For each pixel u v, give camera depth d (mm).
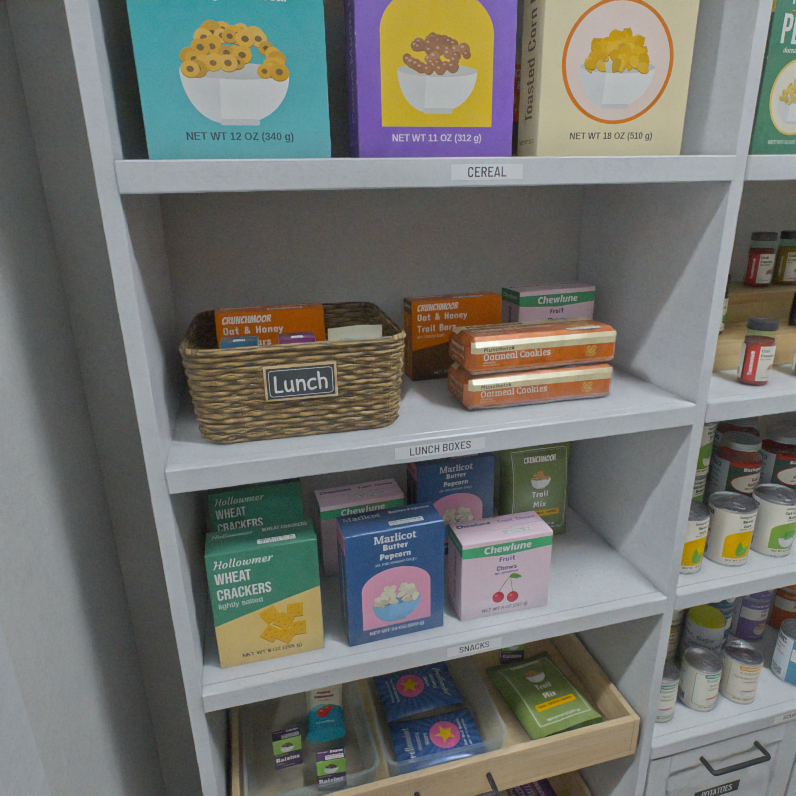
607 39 714
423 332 977
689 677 1163
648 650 1047
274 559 817
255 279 1001
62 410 861
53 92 849
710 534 1063
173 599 755
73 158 880
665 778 1144
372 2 635
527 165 691
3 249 706
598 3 699
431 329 979
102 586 970
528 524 941
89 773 814
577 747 1051
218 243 968
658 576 998
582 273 1127
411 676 1230
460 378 864
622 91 736
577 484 1224
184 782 1296
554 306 1023
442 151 703
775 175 780
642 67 731
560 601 977
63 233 907
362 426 795
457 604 945
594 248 1081
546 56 706
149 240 772
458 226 1061
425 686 1205
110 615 999
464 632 913
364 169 646
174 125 622
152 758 1194
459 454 791
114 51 658
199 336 895
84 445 952
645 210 937
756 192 1196
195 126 628
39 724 666
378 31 646
